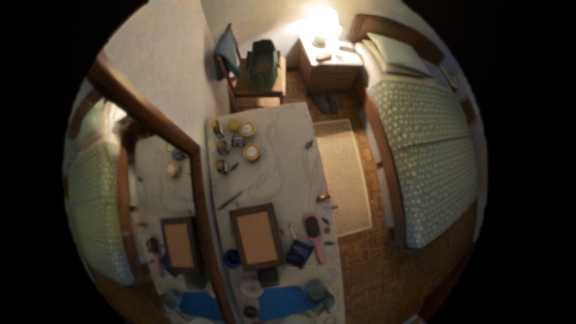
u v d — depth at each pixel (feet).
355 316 4.617
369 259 5.036
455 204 3.395
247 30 4.003
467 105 4.649
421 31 2.968
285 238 2.511
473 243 3.861
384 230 5.193
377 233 5.185
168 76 1.660
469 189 3.441
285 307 2.292
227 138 2.780
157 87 1.431
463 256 4.263
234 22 3.596
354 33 4.103
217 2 2.714
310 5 3.235
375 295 4.753
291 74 6.219
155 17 1.009
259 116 2.837
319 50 4.308
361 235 5.194
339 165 5.576
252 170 2.687
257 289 2.353
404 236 3.986
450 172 3.576
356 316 4.615
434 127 3.732
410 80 4.188
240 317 2.383
